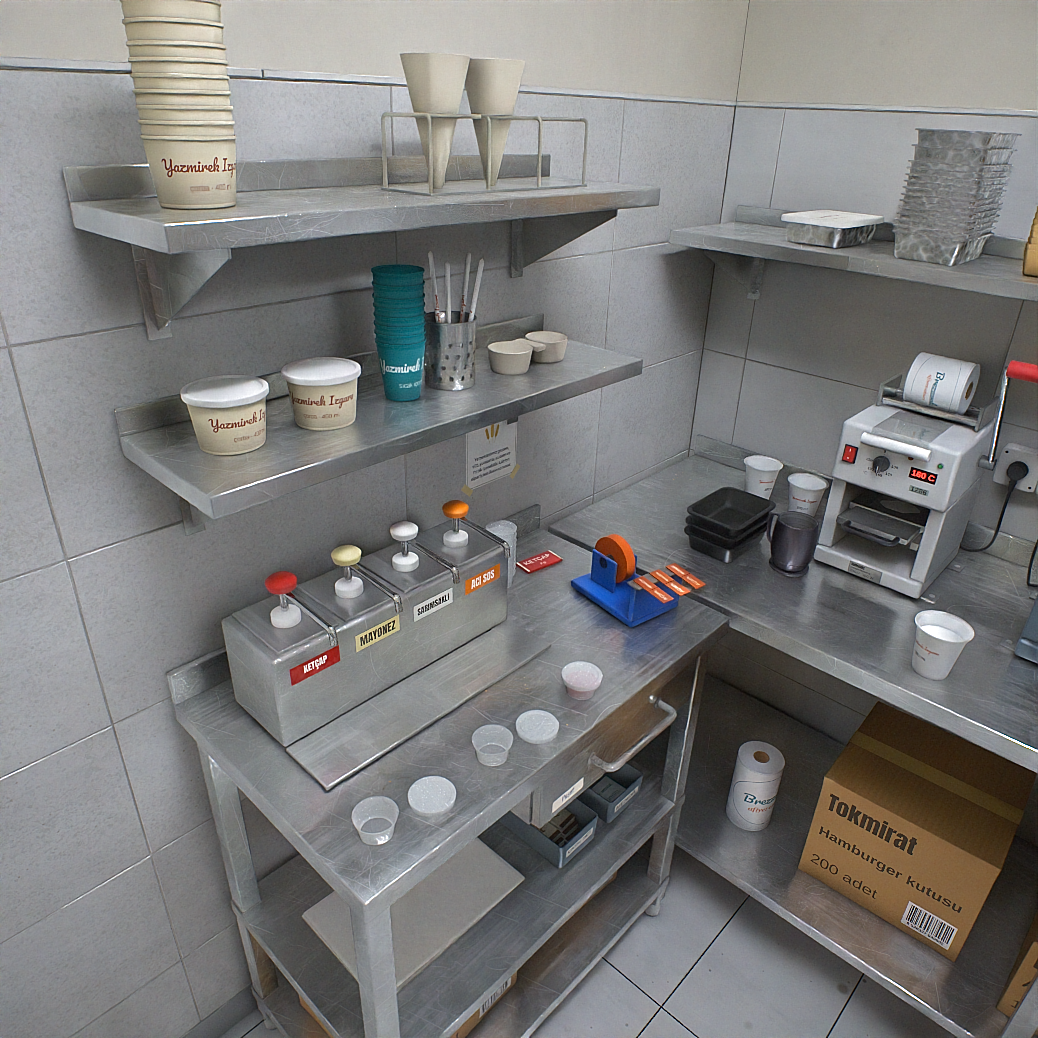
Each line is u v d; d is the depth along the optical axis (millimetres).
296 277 1175
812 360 1937
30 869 1179
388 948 1062
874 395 1858
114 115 923
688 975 1786
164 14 769
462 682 1302
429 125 1018
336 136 1143
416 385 1199
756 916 1926
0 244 884
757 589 1608
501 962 1384
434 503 1566
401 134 1222
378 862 998
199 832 1405
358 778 1123
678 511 1916
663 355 2005
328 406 1066
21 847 1156
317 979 1345
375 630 1214
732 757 2138
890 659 1408
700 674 1567
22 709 1087
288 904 1473
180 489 949
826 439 1977
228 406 959
